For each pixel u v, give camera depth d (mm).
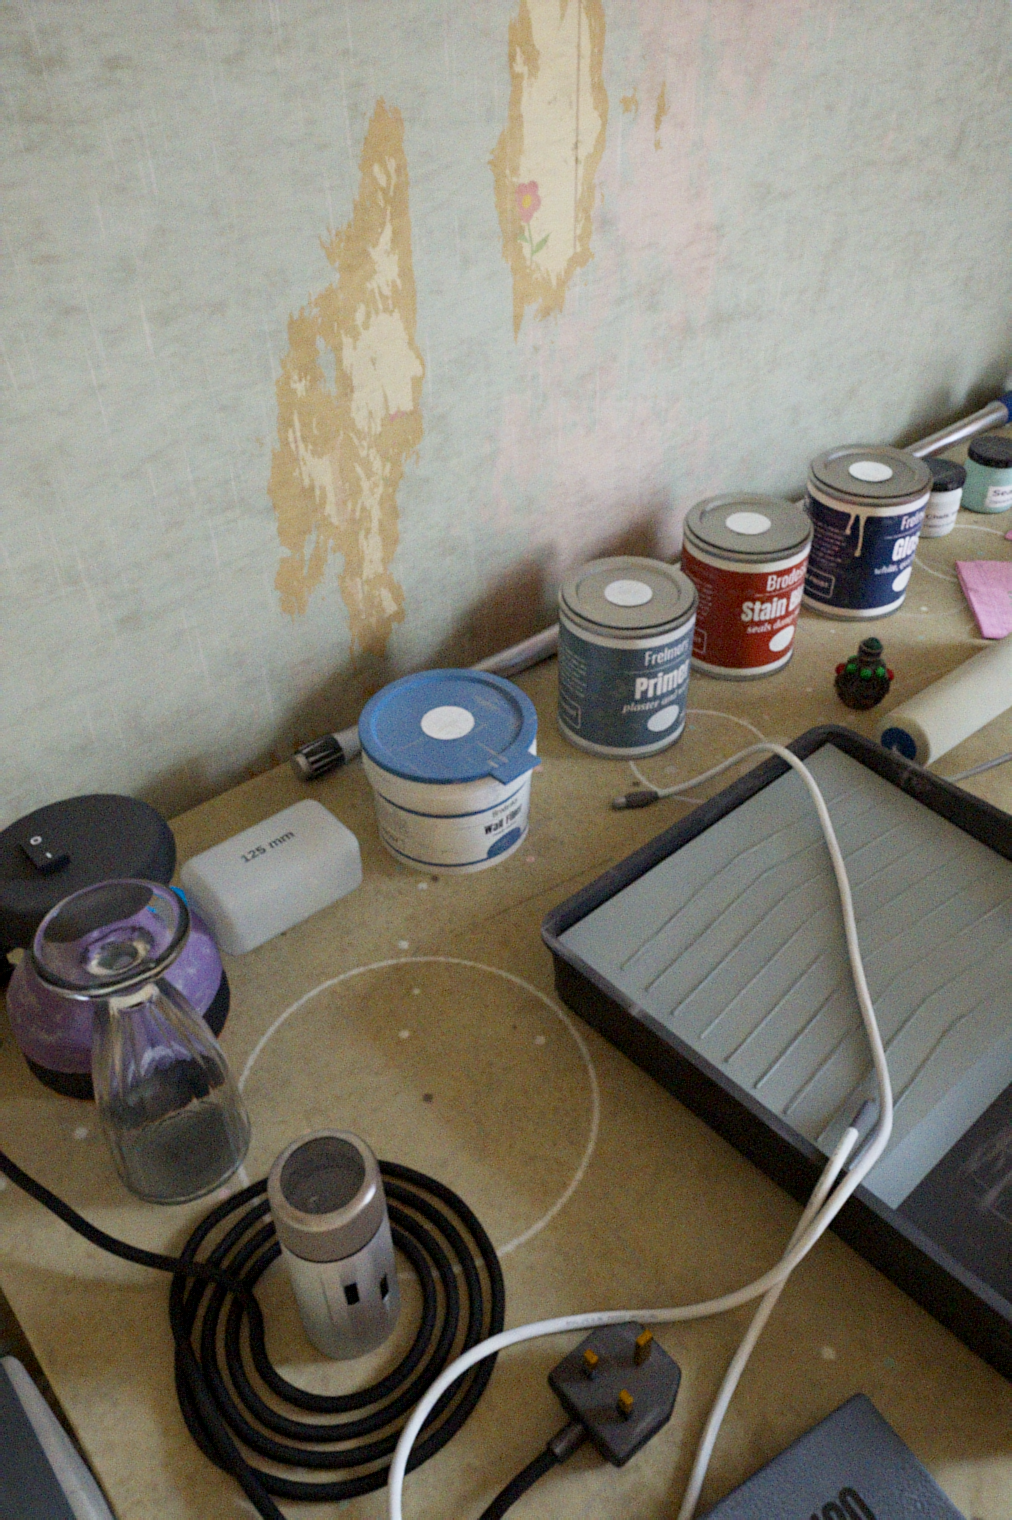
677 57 879
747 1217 628
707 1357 574
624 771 909
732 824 785
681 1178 646
